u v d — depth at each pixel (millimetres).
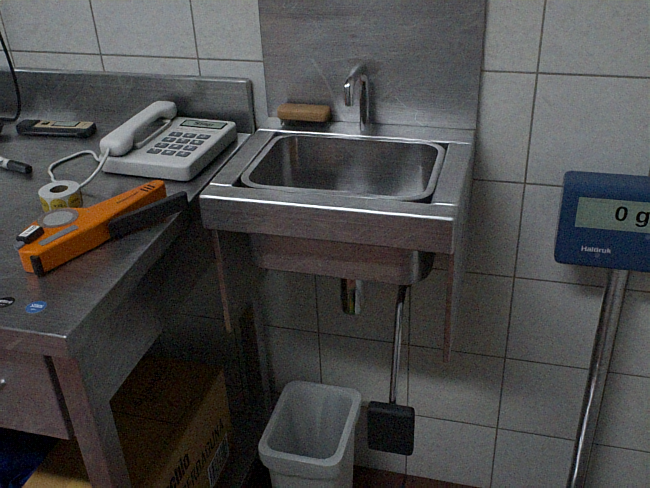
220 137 1243
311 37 1219
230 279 1193
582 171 1189
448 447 1642
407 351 1530
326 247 1092
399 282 1091
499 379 1504
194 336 1672
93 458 965
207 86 1306
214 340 1662
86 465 977
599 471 1562
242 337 1525
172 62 1324
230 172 1117
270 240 1113
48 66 1398
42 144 1324
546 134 1211
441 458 1666
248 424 1661
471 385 1532
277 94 1289
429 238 991
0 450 1572
